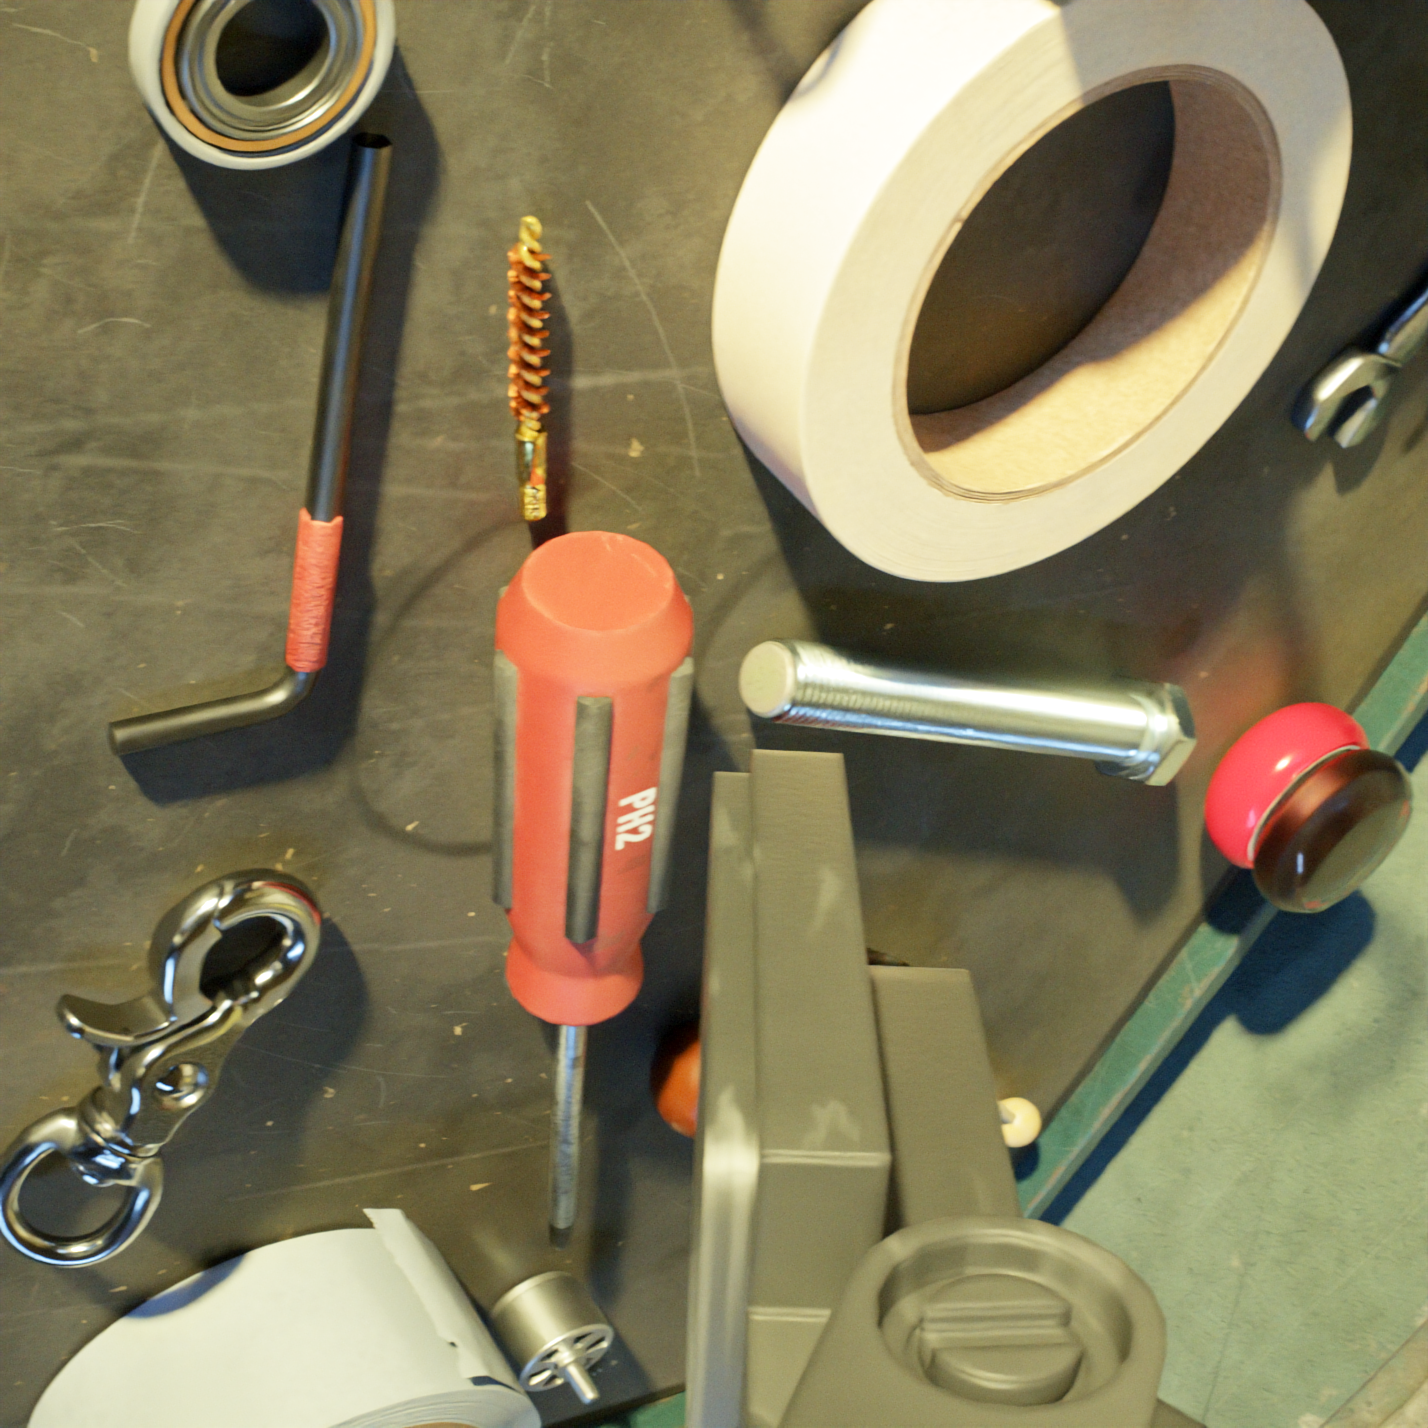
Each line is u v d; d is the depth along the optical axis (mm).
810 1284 74
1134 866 510
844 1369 64
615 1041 415
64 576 249
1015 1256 71
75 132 208
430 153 238
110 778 279
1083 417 331
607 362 281
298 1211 388
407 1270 391
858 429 284
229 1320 374
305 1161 377
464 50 231
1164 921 548
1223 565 428
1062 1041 565
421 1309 396
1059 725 396
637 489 303
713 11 248
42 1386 378
